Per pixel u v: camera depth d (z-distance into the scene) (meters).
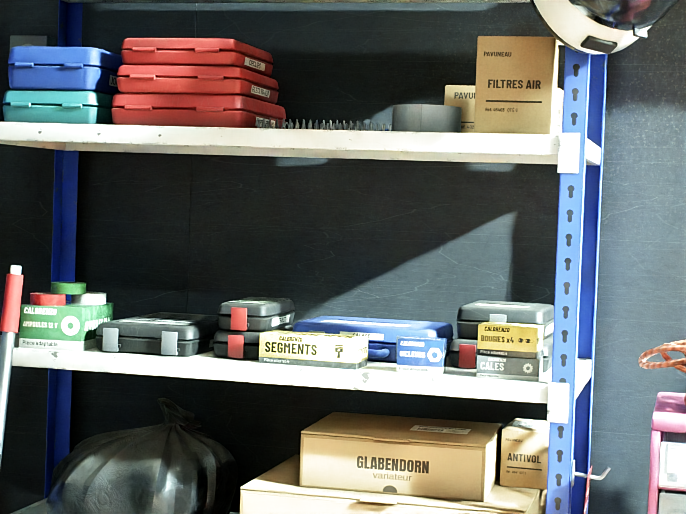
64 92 2.386
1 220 2.898
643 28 2.036
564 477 2.161
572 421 2.156
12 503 2.909
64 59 2.379
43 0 2.861
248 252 2.765
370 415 2.538
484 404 2.654
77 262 2.858
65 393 2.837
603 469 2.601
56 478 2.496
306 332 2.356
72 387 2.868
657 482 2.139
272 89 2.495
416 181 2.676
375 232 2.699
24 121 2.406
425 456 2.289
